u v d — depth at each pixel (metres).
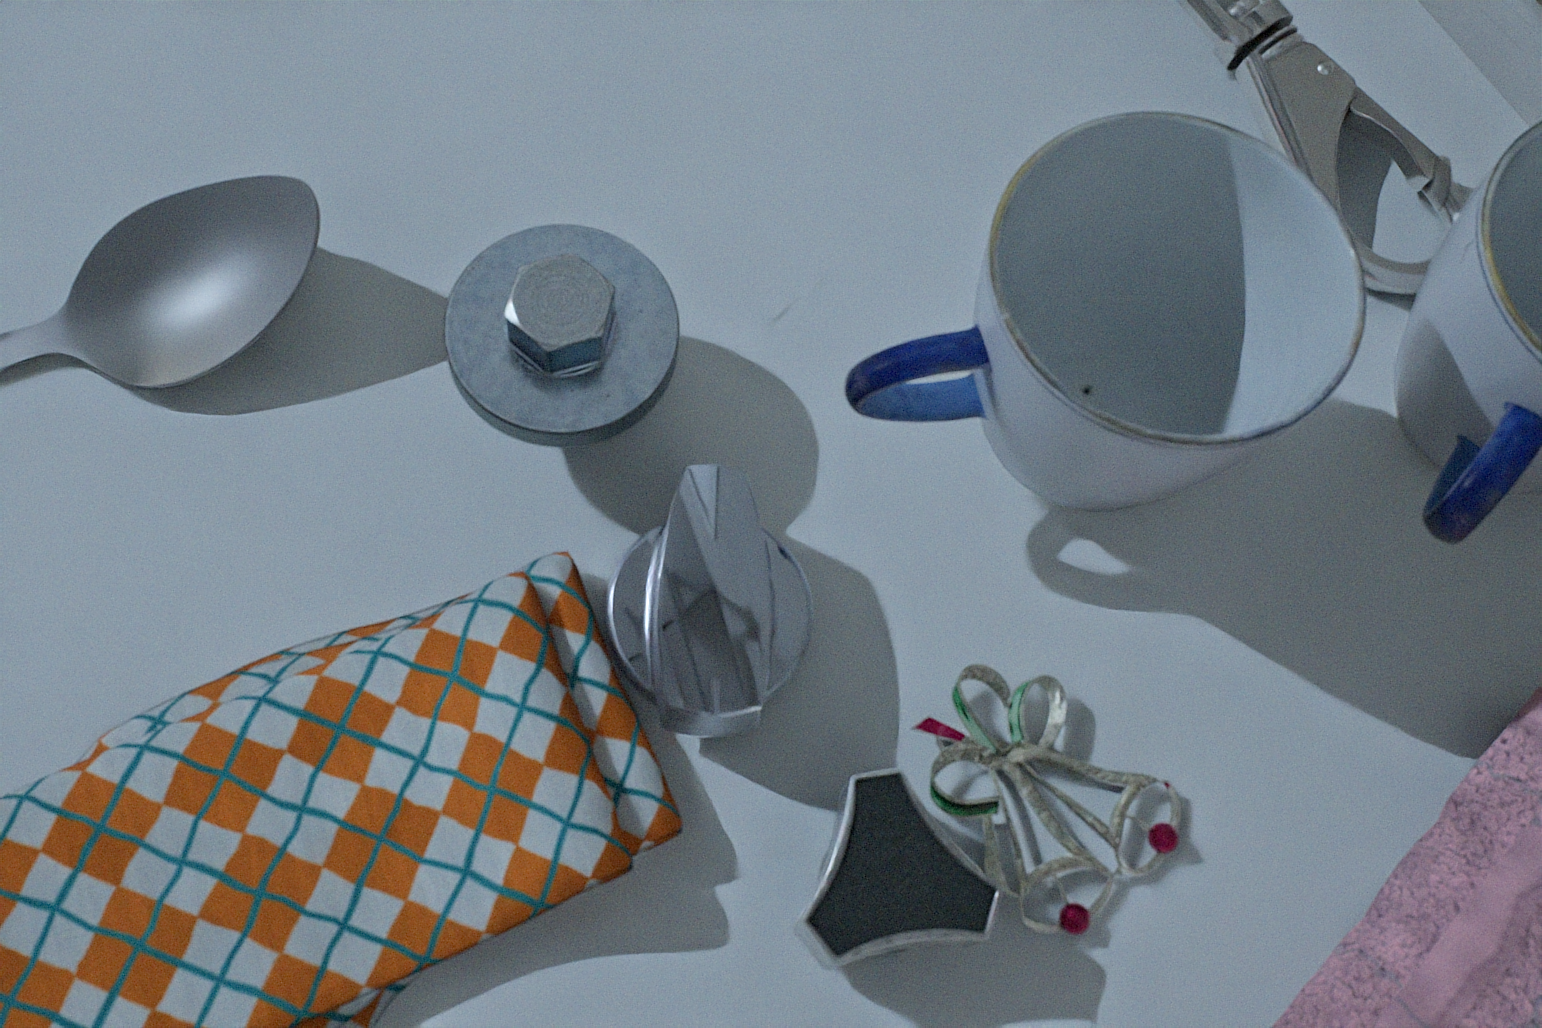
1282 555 0.330
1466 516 0.286
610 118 0.362
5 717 0.305
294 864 0.289
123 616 0.314
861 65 0.371
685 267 0.349
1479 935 0.285
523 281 0.304
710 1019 0.291
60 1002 0.279
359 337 0.339
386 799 0.294
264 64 0.363
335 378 0.335
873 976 0.295
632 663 0.306
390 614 0.316
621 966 0.293
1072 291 0.332
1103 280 0.330
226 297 0.335
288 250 0.328
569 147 0.359
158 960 0.282
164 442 0.328
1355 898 0.304
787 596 0.312
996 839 0.302
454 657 0.300
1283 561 0.329
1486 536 0.334
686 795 0.306
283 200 0.328
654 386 0.308
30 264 0.342
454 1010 0.289
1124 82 0.372
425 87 0.363
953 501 0.331
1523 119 0.375
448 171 0.355
